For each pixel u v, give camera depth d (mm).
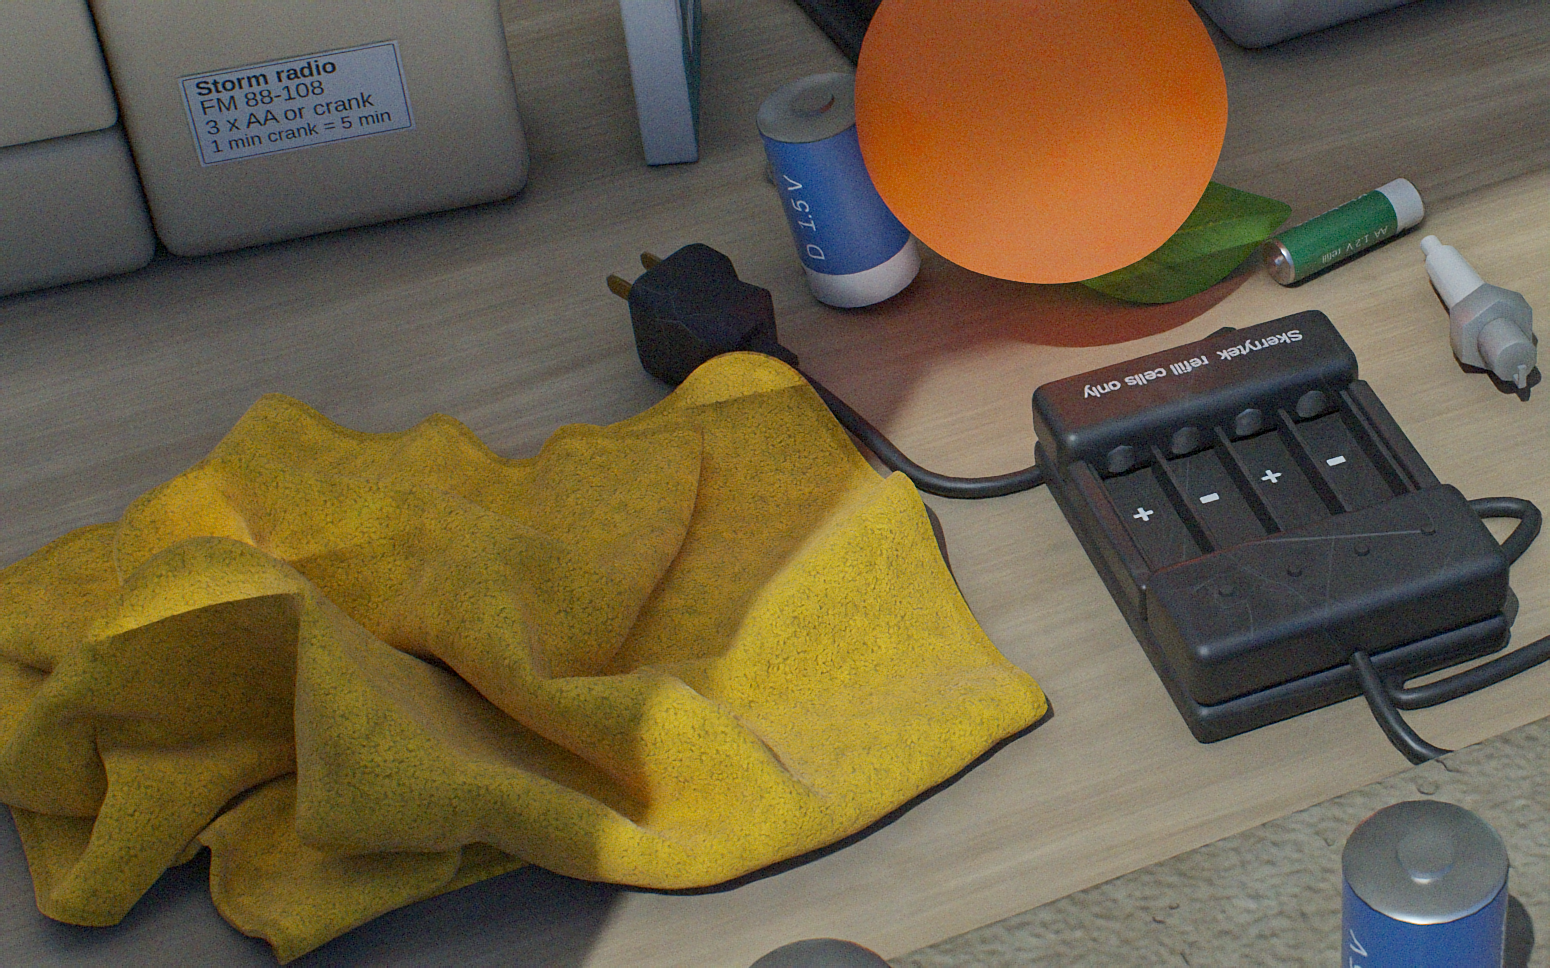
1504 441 866
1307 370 844
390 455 853
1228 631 765
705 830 746
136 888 738
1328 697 786
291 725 777
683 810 753
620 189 960
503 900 747
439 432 850
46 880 749
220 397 888
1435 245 913
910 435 871
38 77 880
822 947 621
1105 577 817
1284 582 778
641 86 949
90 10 883
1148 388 838
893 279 908
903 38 831
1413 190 930
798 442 860
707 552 826
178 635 748
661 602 807
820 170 878
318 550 780
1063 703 793
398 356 901
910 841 759
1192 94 839
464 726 760
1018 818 764
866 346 901
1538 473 856
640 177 964
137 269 929
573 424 859
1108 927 702
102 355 903
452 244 940
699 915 742
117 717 756
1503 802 727
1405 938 626
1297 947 696
